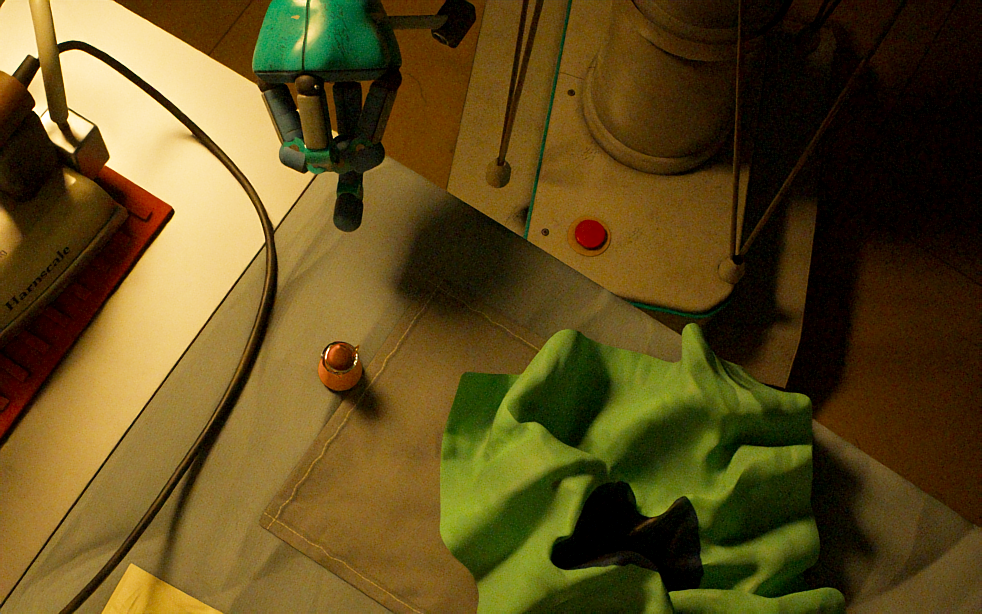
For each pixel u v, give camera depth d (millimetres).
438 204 919
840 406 1761
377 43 783
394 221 918
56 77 816
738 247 1555
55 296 910
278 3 788
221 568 870
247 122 948
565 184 1575
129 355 914
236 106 951
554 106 1597
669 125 1474
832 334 1782
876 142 1839
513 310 903
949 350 1774
